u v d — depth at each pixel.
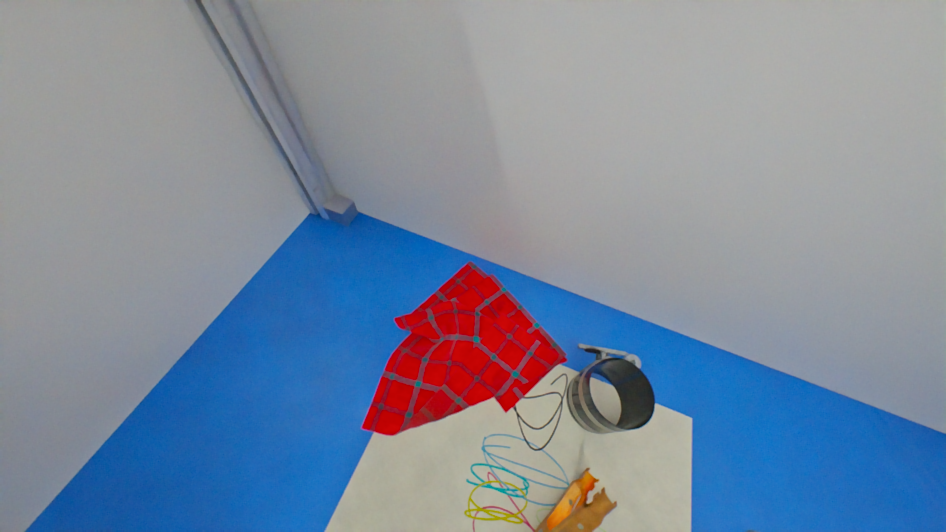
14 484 0.314
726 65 0.227
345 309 0.495
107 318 0.339
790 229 0.309
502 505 0.385
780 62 0.216
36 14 0.231
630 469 0.418
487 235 0.504
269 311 0.482
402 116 0.373
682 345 0.516
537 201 0.404
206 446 0.389
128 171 0.312
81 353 0.328
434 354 0.447
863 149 0.237
